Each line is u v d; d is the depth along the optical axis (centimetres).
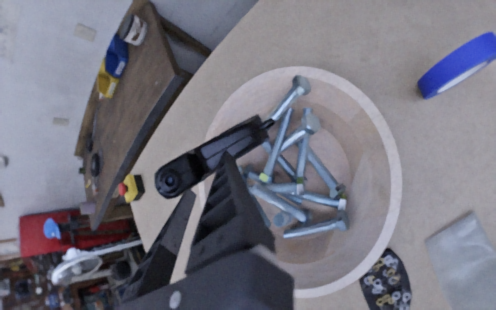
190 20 95.1
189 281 5.0
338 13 29.3
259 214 8.5
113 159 72.4
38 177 99.9
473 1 15.2
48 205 129.5
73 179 131.3
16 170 80.1
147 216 56.6
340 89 20.0
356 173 23.0
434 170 20.2
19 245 94.1
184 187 14.0
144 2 70.2
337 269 19.4
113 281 294.6
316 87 22.6
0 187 75.8
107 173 76.7
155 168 54.7
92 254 107.9
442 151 19.6
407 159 22.8
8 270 143.4
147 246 56.6
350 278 17.5
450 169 18.7
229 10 102.6
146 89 59.0
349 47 28.3
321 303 27.3
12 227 108.9
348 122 21.9
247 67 39.2
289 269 23.8
